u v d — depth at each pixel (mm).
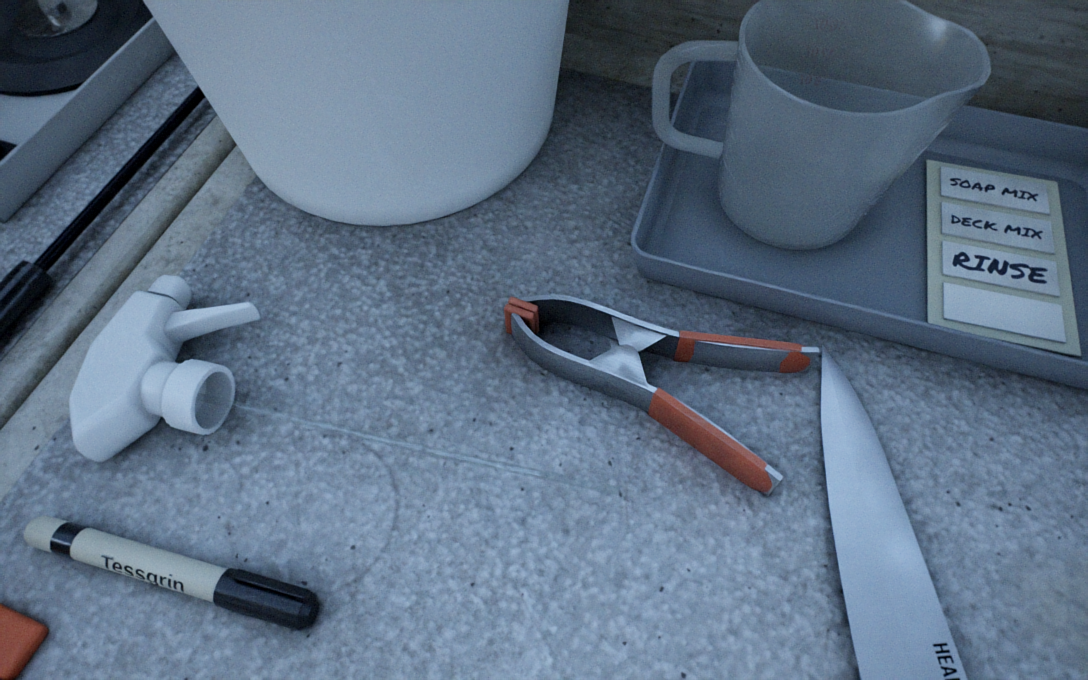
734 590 314
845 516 325
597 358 353
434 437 355
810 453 347
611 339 383
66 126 451
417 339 385
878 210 427
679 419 340
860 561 313
